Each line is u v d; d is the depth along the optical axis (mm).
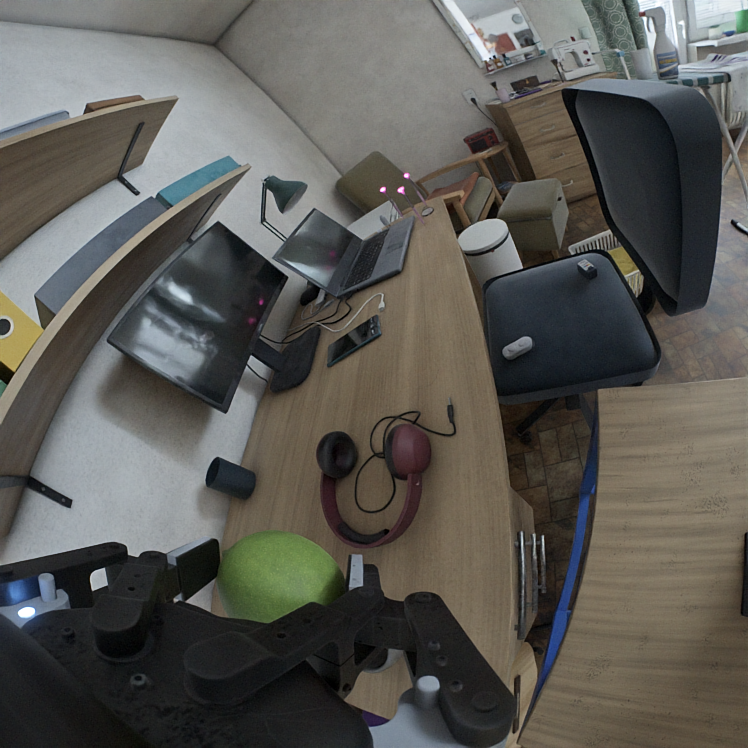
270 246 1013
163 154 600
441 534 287
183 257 523
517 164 1583
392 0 691
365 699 181
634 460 200
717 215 142
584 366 500
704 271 212
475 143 1458
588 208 1338
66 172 236
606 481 211
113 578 51
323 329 770
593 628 132
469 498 294
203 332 522
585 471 469
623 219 400
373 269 759
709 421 152
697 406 169
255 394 785
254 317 654
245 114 1038
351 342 621
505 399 610
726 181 587
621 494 193
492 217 1929
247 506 535
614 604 134
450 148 1638
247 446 677
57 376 249
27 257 241
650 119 137
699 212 157
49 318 203
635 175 251
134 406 468
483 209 1466
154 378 529
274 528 449
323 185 1572
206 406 636
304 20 801
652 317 808
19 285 230
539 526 748
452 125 1483
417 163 1773
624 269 907
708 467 135
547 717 89
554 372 541
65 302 212
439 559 269
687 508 134
